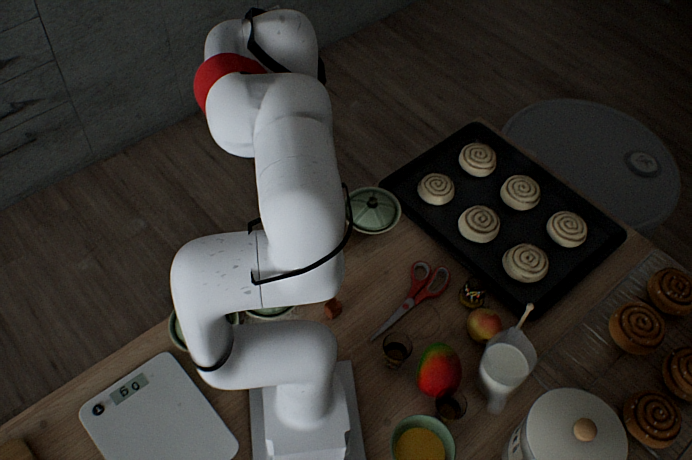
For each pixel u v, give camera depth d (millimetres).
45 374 1966
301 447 891
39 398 1919
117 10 2043
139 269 2207
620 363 1065
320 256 558
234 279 586
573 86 2884
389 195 1208
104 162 2493
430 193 1251
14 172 2183
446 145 1362
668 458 988
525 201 1247
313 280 586
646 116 2788
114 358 1051
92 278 2178
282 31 649
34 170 2236
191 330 634
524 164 1342
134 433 962
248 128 597
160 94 2400
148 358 1054
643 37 3138
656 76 2959
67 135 2235
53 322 2073
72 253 2235
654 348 1059
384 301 1137
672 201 1530
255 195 2427
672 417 971
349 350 1077
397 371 1058
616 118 1699
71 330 2059
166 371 1023
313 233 536
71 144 2273
